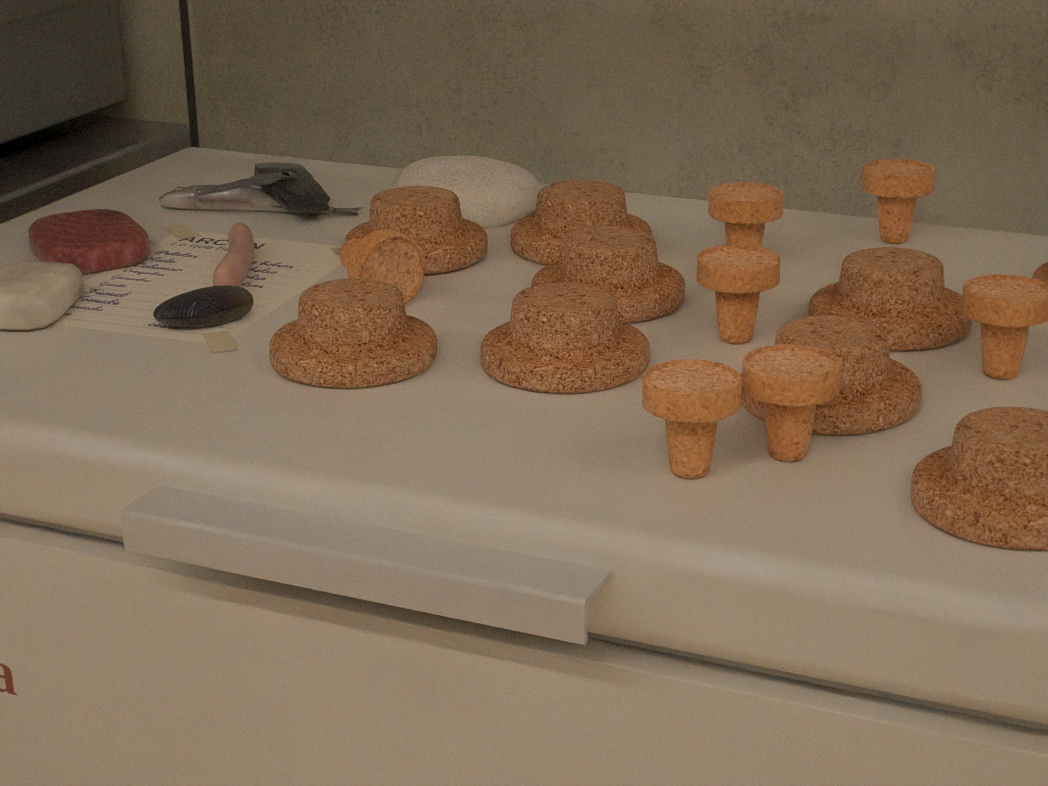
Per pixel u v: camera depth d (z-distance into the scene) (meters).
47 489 1.025
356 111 1.628
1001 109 1.399
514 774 0.965
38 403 1.053
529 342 1.067
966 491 0.883
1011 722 0.855
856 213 1.474
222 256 1.308
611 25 1.503
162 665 1.041
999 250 1.299
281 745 1.025
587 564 0.896
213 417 1.031
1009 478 0.869
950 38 1.396
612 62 1.514
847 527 0.891
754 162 1.494
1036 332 1.142
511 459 0.971
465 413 1.031
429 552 0.912
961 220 1.441
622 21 1.498
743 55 1.467
